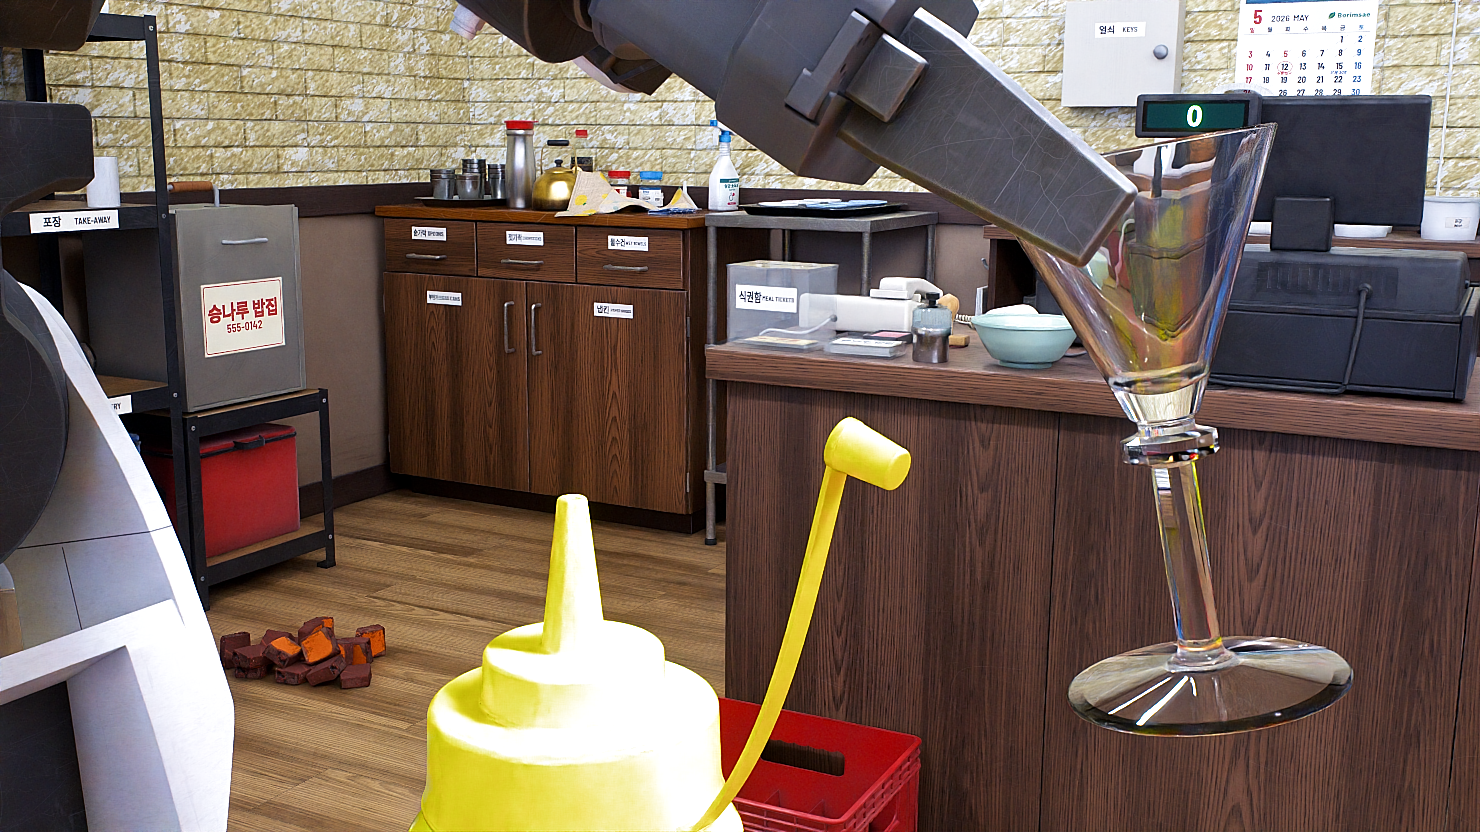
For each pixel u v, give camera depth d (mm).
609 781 256
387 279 4231
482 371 4125
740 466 2178
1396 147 1798
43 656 491
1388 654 1795
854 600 2125
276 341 3466
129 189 3507
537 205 4001
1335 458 1787
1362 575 1794
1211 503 1865
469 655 3037
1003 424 1977
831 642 2154
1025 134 309
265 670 2910
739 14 320
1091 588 1956
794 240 4143
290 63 3918
